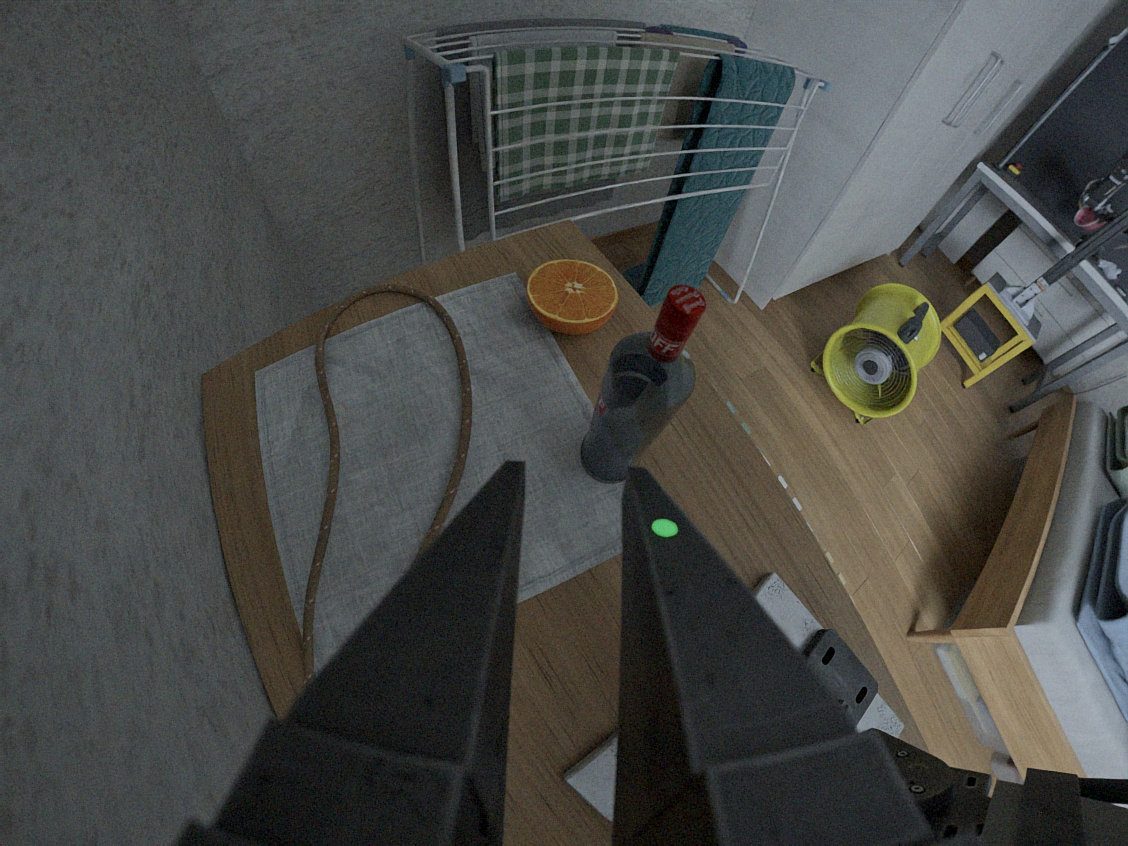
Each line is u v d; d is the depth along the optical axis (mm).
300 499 238
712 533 255
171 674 122
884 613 970
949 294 1819
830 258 1305
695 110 669
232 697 154
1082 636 478
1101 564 541
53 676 68
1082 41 749
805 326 1450
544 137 579
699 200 887
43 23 101
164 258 246
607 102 556
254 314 470
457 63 380
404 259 1103
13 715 51
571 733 195
